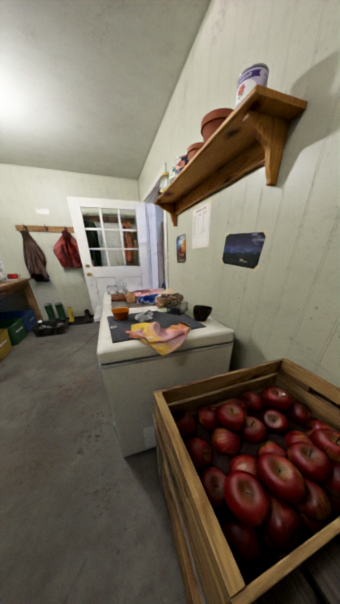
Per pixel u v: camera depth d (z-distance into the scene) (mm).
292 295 560
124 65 919
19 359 1690
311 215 474
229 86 665
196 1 688
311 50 419
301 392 523
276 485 303
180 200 1174
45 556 582
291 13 445
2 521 659
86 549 595
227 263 841
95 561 572
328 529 218
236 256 775
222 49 669
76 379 1413
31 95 1087
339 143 398
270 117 468
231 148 610
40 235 2241
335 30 376
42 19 738
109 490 744
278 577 186
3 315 2372
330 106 403
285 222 544
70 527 644
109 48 843
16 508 693
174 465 334
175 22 750
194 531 271
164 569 557
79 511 684
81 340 2061
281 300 600
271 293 634
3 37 798
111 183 2241
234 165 678
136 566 562
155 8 707
